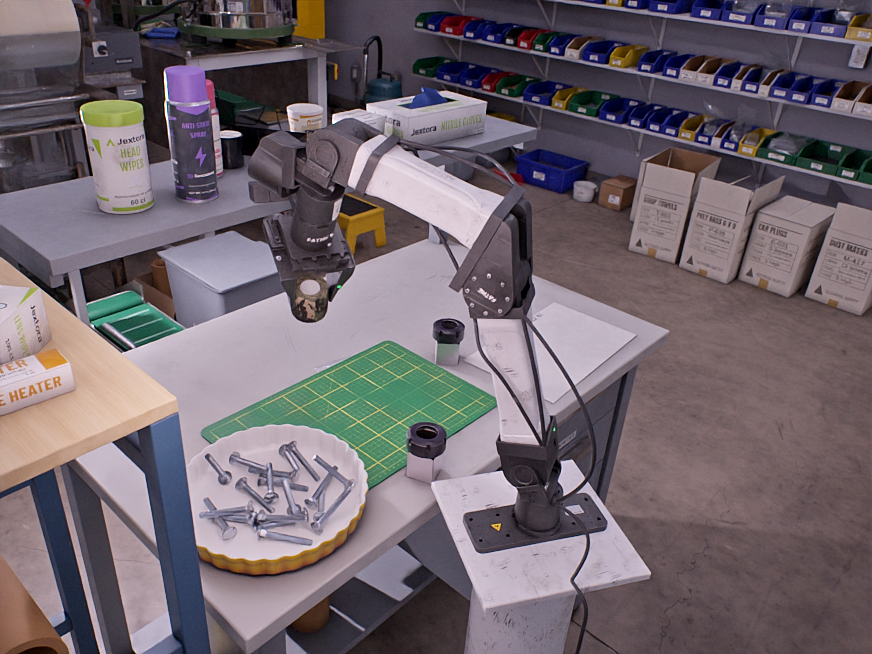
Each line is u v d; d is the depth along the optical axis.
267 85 3.675
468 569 0.973
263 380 1.374
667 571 2.193
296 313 1.058
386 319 1.601
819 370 3.240
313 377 1.386
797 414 2.938
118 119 1.038
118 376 0.744
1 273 0.924
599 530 1.039
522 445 0.945
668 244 4.136
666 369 3.178
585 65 5.019
